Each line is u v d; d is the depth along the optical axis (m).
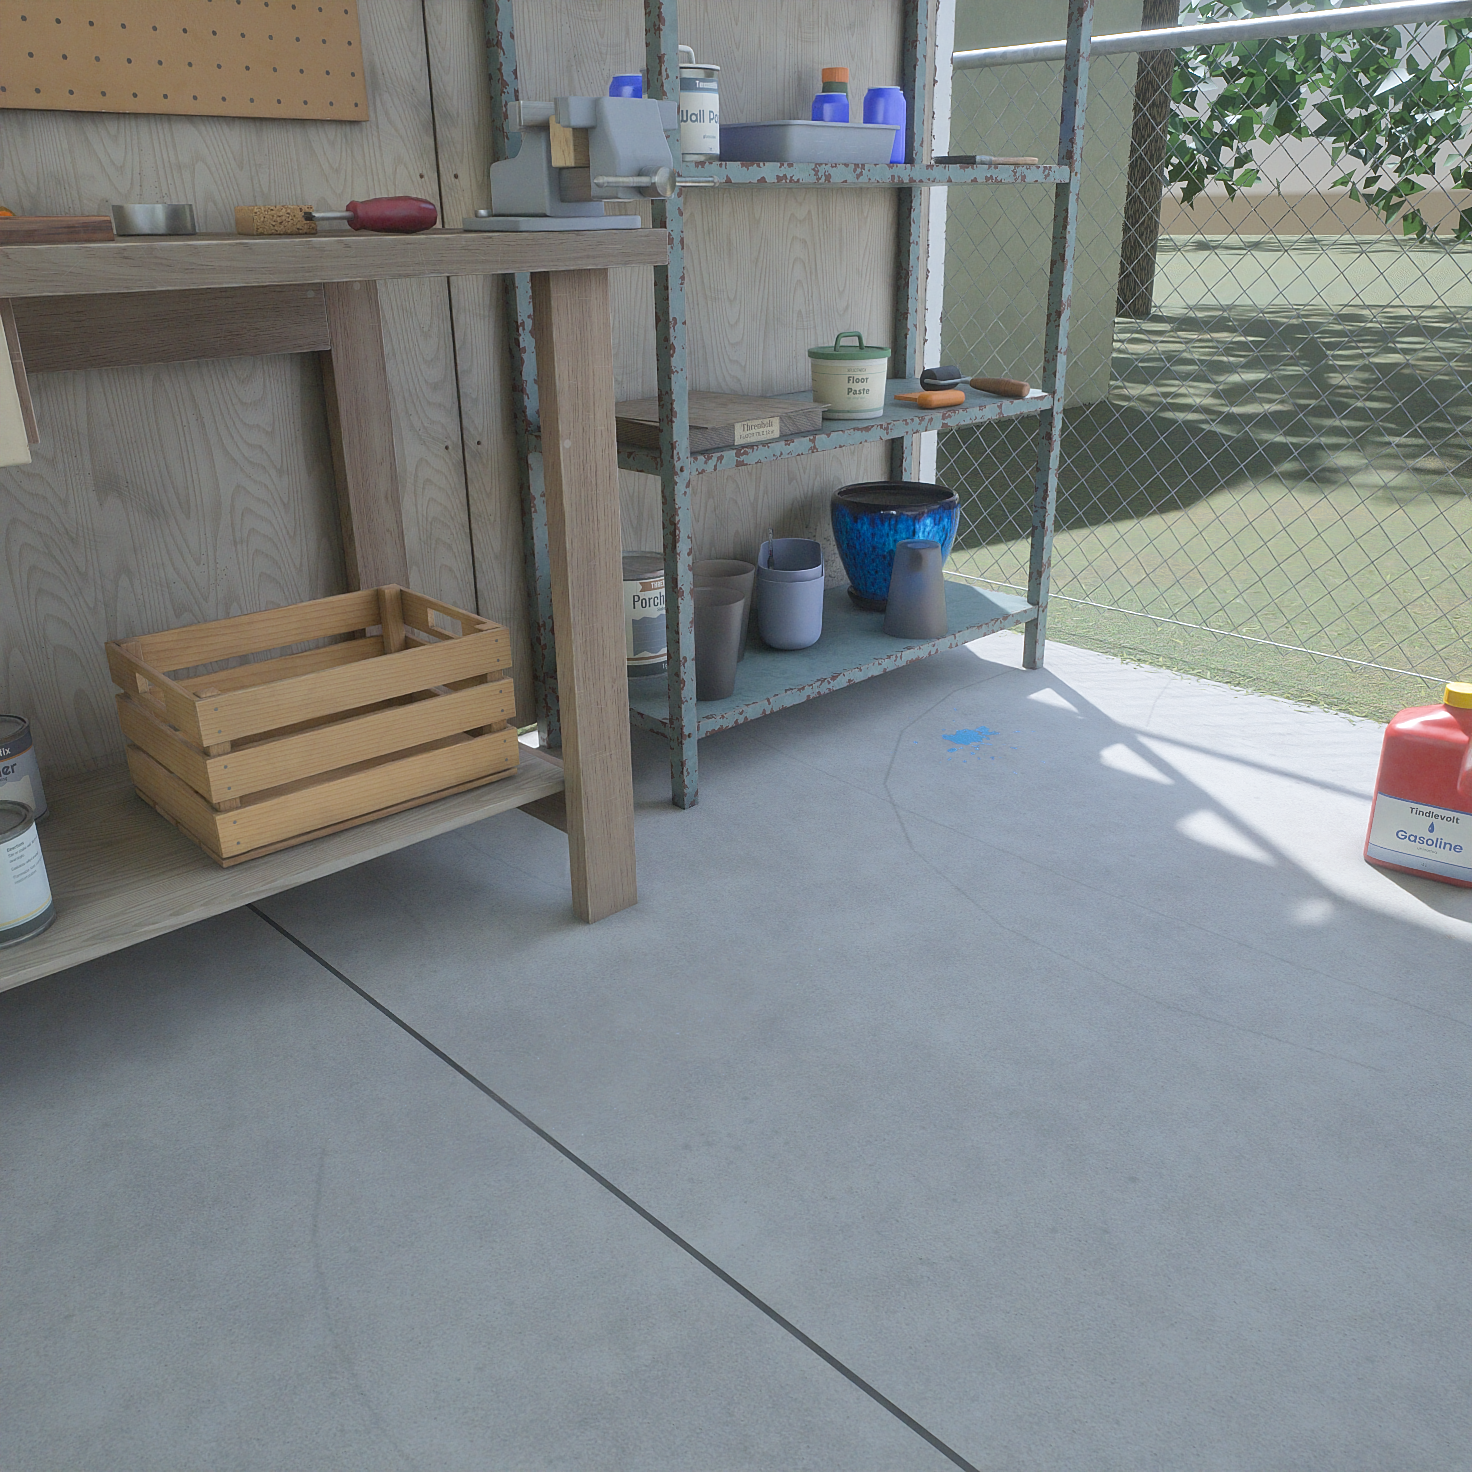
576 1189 1.318
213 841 1.533
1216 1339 1.134
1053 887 1.883
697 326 2.424
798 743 2.400
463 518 2.187
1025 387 2.483
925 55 2.596
